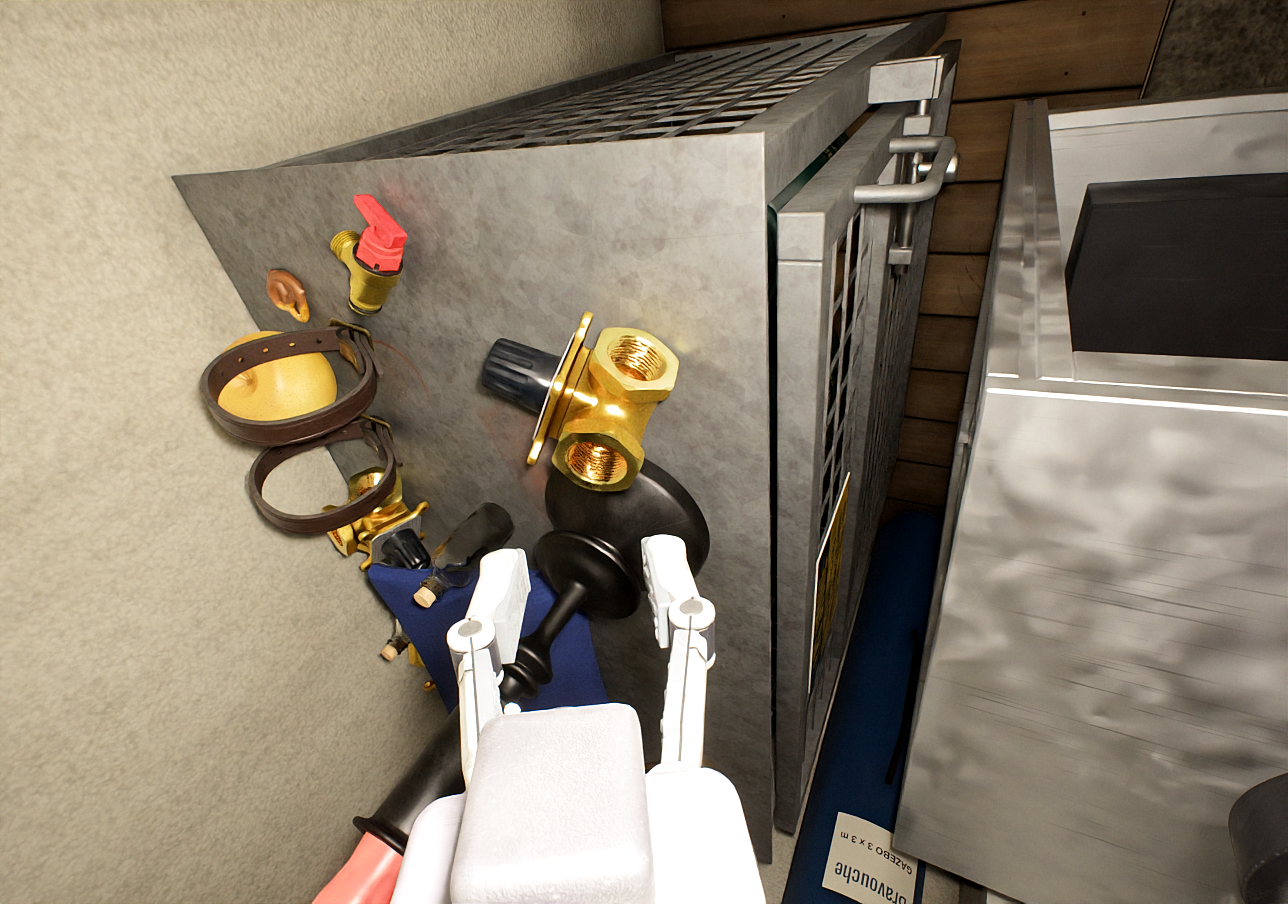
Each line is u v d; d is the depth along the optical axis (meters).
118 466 0.459
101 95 0.412
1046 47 0.846
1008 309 0.368
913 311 1.095
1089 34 0.819
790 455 0.388
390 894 0.260
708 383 0.334
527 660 0.337
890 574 1.287
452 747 0.296
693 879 0.082
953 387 1.205
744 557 0.409
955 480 1.041
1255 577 0.300
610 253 0.311
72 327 0.421
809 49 0.812
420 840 0.090
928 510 1.411
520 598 0.173
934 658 0.440
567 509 0.415
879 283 0.548
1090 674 0.384
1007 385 0.303
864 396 0.624
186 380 0.490
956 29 0.877
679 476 0.390
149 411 0.471
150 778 0.520
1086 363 0.310
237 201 0.425
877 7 0.902
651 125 1.081
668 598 0.157
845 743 1.021
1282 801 0.355
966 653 0.422
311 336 0.437
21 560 0.419
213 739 0.564
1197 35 0.774
